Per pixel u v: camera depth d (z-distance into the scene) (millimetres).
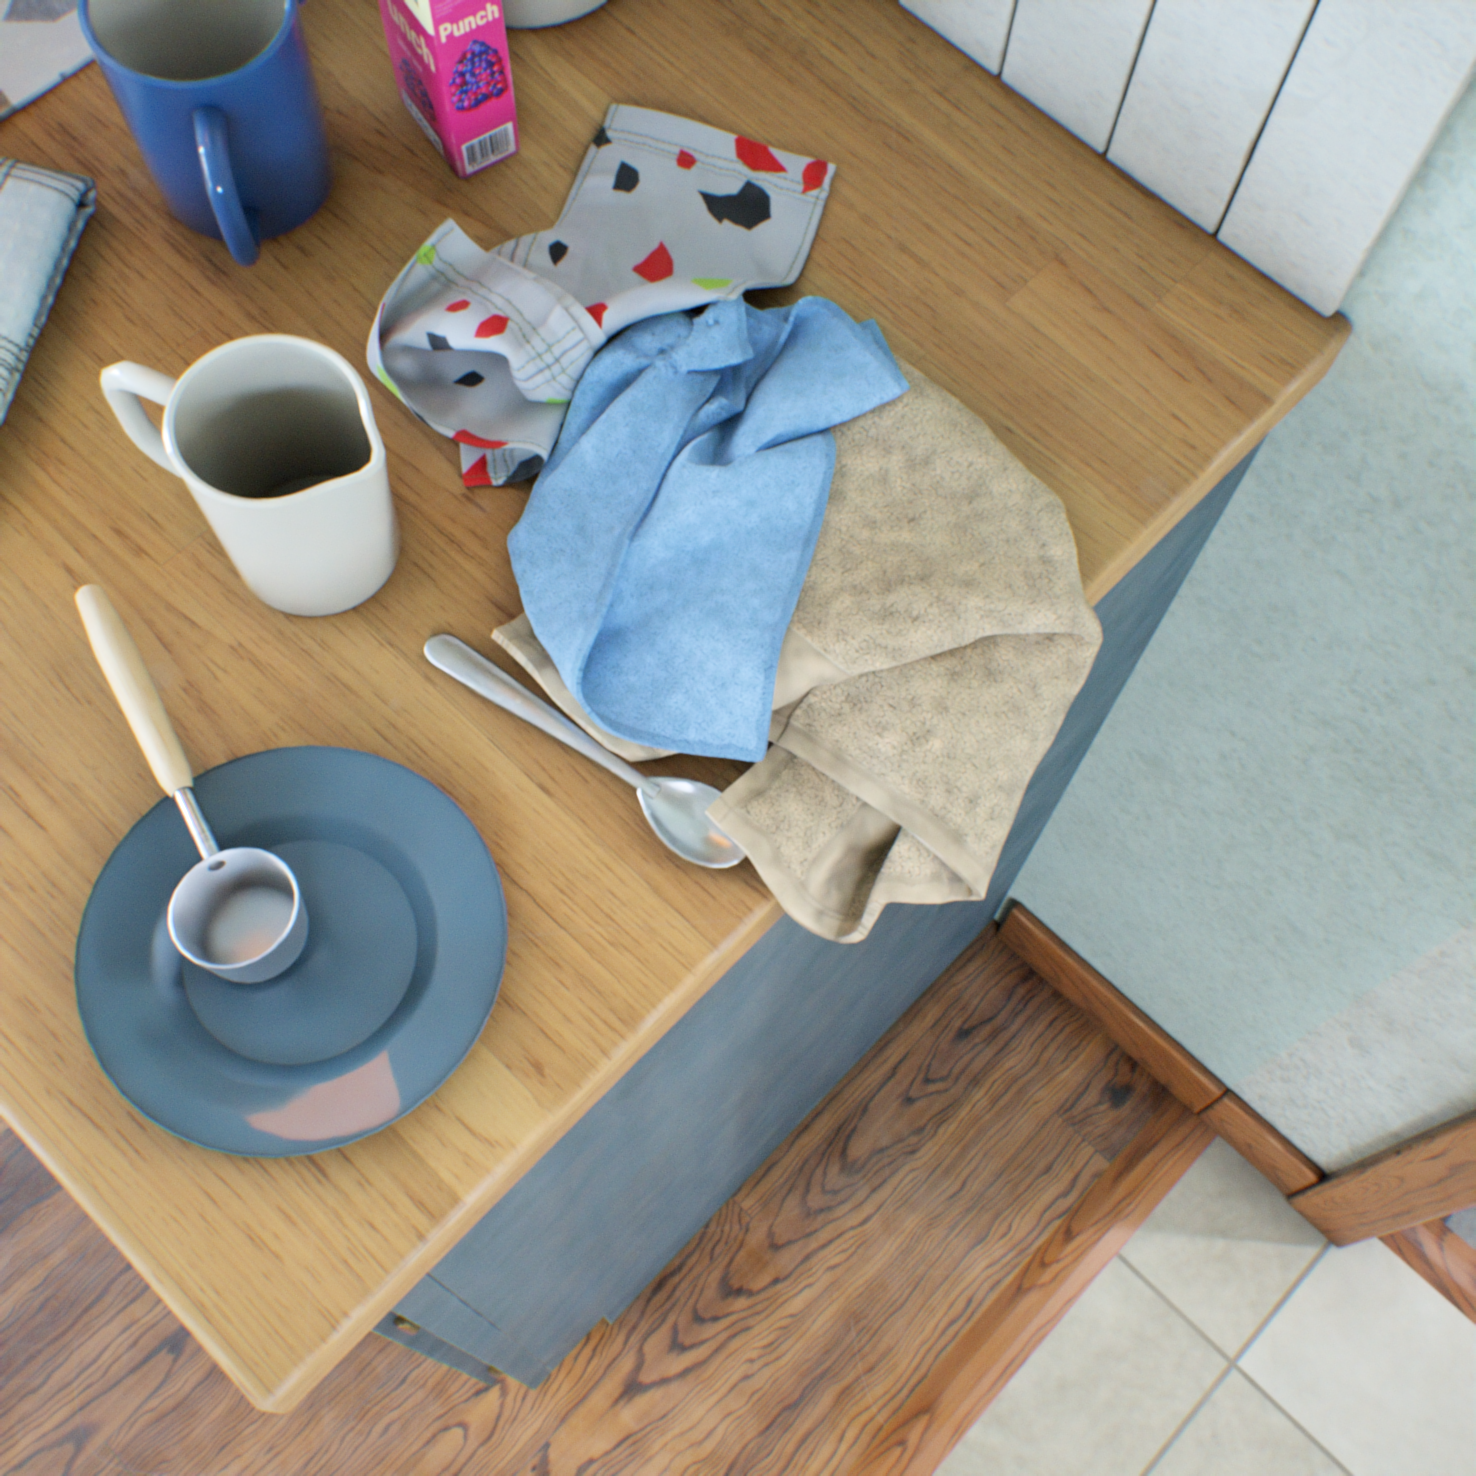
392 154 786
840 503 692
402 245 768
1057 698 678
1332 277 740
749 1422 1442
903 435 704
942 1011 1573
